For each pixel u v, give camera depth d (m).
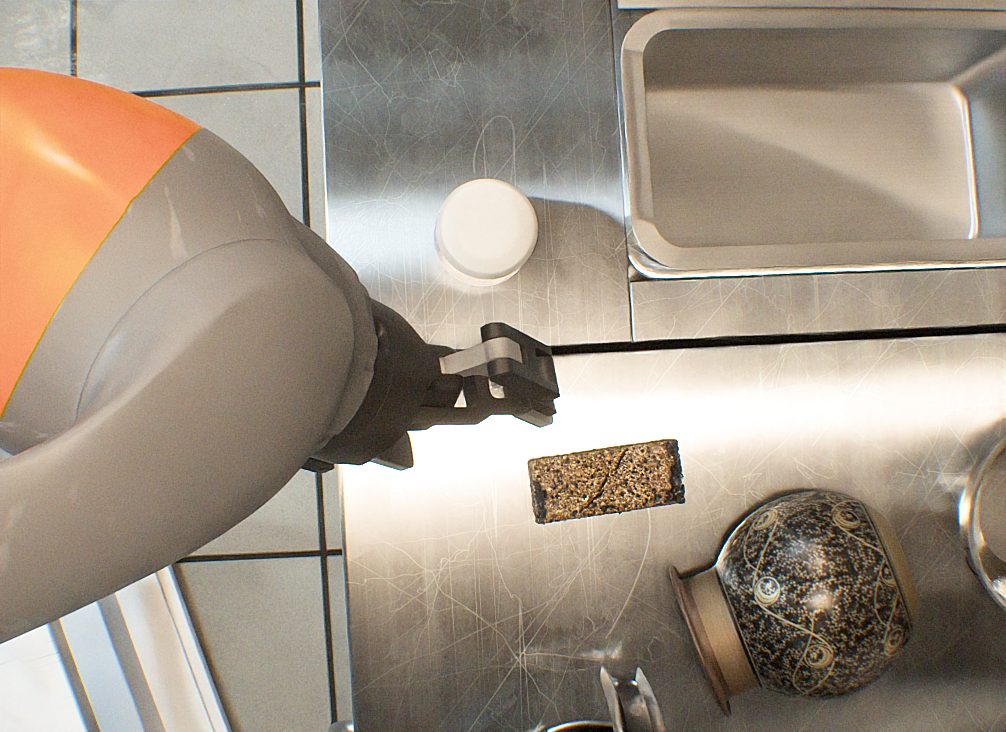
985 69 1.048
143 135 0.448
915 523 0.945
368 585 0.918
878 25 0.952
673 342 0.959
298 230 0.518
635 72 0.938
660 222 1.084
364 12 0.931
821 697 0.842
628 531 0.931
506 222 0.870
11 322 0.427
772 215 1.090
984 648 0.946
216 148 0.469
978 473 0.852
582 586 0.927
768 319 0.942
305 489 1.809
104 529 0.417
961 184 1.103
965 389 0.951
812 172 1.094
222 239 0.441
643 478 0.912
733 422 0.938
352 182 0.926
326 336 0.459
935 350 0.950
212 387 0.424
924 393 0.949
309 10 1.831
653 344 0.978
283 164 1.821
